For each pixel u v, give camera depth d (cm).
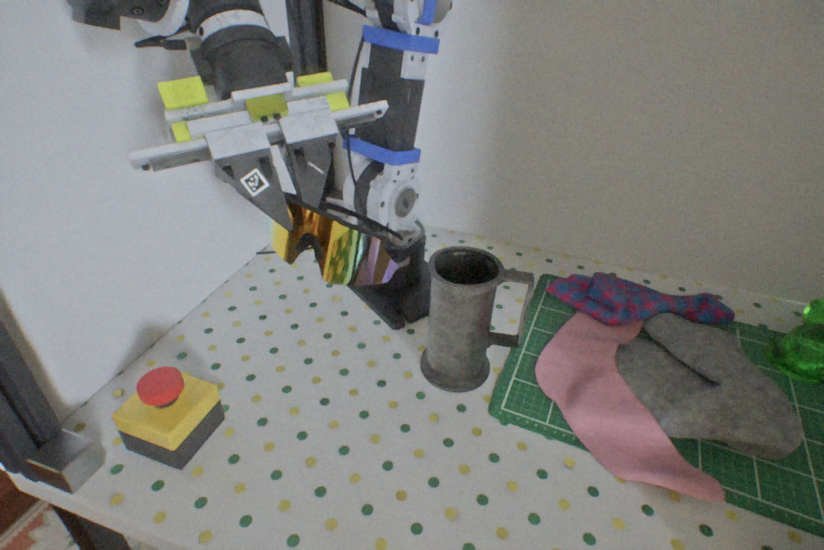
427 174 85.2
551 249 84.7
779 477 52.1
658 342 64.9
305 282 76.1
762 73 62.4
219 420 54.6
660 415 54.2
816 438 56.1
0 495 141.0
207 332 66.8
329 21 77.2
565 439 54.7
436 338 57.3
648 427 53.9
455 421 56.4
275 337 66.3
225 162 38.5
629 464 51.5
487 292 52.8
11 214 45.3
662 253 78.5
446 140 80.8
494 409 57.6
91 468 49.7
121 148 54.0
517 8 67.6
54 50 45.7
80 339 54.7
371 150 62.8
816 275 72.6
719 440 52.5
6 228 45.2
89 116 50.0
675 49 64.0
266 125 40.6
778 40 60.3
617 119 70.5
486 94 74.8
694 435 52.8
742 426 51.7
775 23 59.6
